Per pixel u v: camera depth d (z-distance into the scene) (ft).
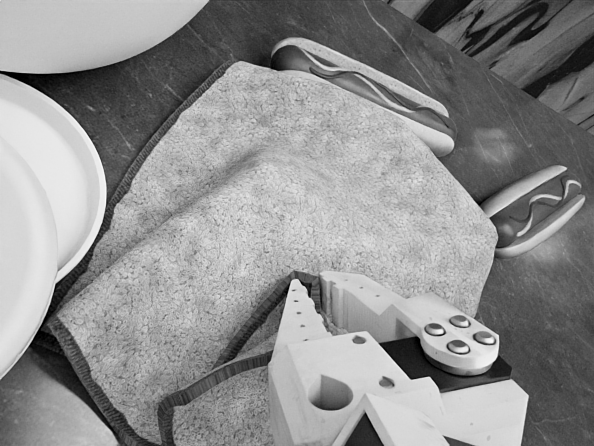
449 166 1.244
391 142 0.877
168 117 0.856
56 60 0.611
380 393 0.426
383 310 0.590
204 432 0.604
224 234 0.671
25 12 0.506
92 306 0.575
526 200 1.183
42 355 0.609
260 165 0.739
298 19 1.170
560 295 1.260
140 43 0.651
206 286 0.670
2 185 0.554
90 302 0.575
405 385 0.435
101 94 0.805
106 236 0.698
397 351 0.502
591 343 1.242
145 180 0.767
